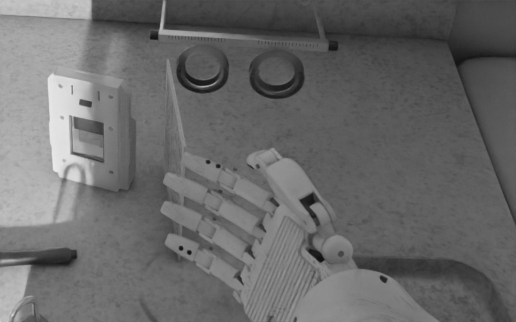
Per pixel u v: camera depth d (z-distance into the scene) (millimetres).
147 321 723
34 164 881
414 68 988
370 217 809
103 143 816
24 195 846
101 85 775
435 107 932
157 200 833
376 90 958
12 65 1022
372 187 839
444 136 895
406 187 838
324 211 526
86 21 1093
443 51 1012
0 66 1021
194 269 765
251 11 1048
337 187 840
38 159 887
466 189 835
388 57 1007
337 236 526
